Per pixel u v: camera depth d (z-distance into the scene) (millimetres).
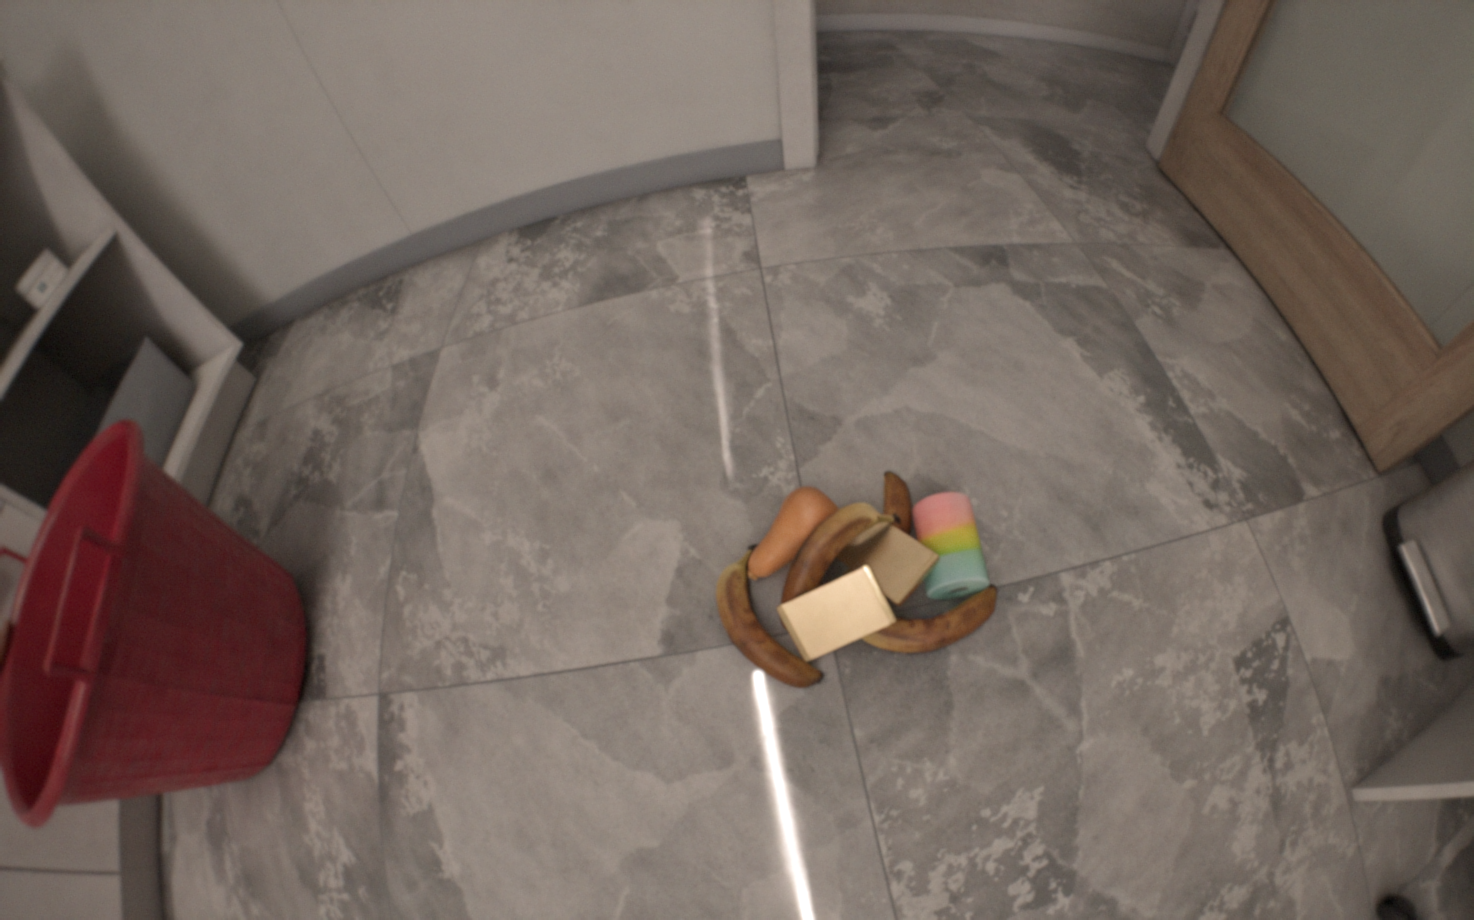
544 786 453
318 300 793
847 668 525
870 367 700
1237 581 573
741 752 484
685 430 649
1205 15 735
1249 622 549
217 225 520
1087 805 462
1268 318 814
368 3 383
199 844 328
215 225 516
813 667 524
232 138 415
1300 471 654
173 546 277
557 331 732
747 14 644
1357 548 597
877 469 629
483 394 676
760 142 879
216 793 371
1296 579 575
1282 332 800
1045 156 1027
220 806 364
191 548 305
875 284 779
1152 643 539
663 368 695
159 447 467
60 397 345
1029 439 656
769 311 747
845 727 498
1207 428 679
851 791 470
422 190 721
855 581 498
